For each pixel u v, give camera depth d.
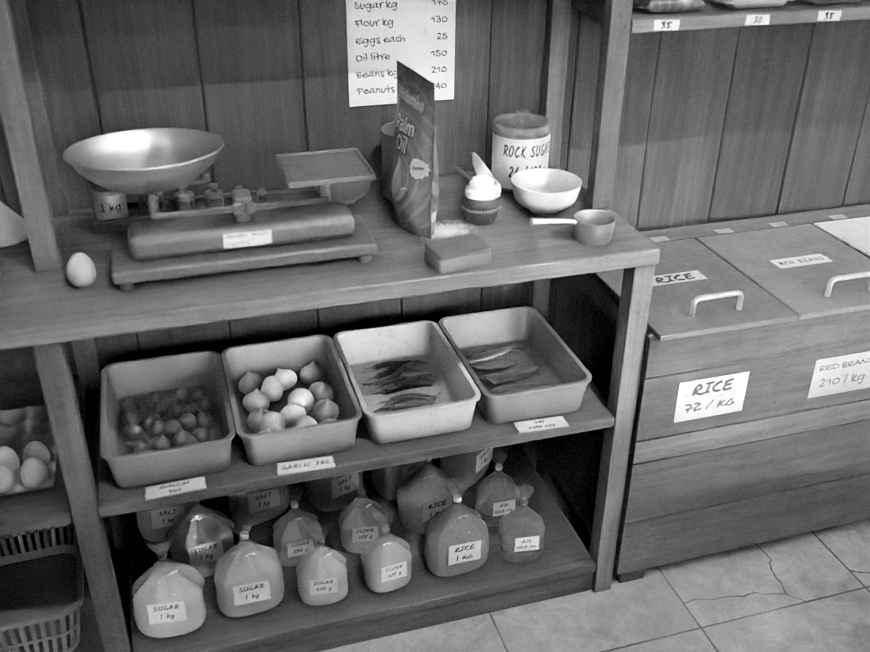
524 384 1.823
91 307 1.375
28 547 1.956
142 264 1.427
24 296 1.404
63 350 1.368
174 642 1.737
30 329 1.320
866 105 2.133
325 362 1.866
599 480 1.856
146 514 1.926
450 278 1.482
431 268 1.501
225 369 1.741
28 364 1.839
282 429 1.575
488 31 1.787
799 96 2.071
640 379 1.726
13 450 1.565
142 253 1.424
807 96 2.072
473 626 1.883
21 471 1.522
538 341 1.936
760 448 1.886
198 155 1.455
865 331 1.814
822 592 1.973
